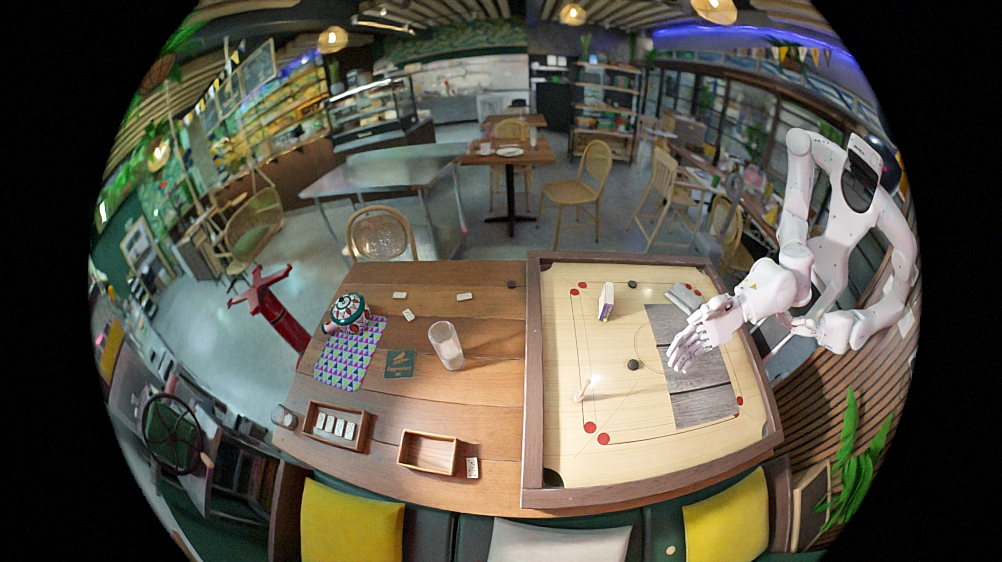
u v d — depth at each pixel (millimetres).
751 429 386
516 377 634
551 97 4367
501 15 4325
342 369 647
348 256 1958
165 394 221
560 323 683
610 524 531
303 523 402
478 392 610
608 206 2675
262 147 2215
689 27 2099
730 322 337
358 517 473
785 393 707
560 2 2710
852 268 1368
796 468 419
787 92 953
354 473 446
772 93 1206
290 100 3502
